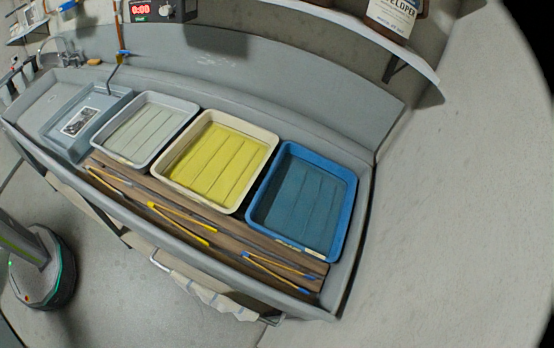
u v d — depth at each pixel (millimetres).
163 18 454
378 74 478
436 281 216
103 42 821
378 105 550
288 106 757
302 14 450
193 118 832
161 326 1229
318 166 757
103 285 1316
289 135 758
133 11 449
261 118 758
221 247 648
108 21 706
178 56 773
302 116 753
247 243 681
